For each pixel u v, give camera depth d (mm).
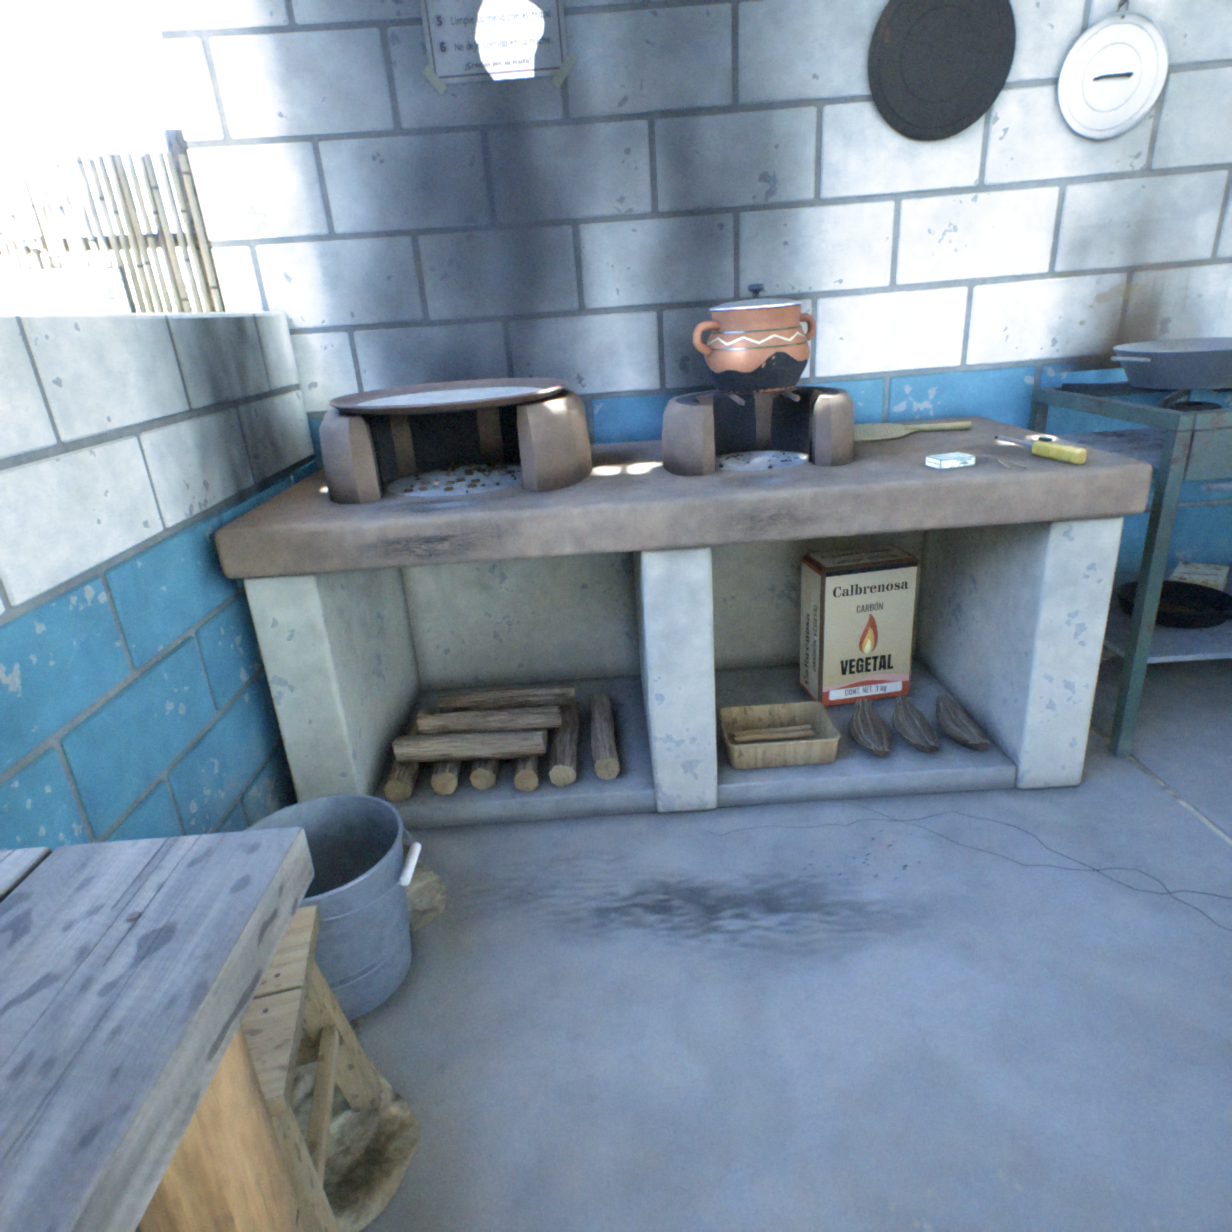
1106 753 1908
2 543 1058
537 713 1922
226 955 372
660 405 2162
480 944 1462
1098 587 1619
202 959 370
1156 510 1693
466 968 1411
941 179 1988
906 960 1365
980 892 1504
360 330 2074
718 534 1528
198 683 1505
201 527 1556
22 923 403
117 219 2176
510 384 1937
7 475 1076
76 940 388
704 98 1911
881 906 1485
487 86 1892
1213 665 2287
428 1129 1142
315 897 1204
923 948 1387
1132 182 2003
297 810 1442
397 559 1530
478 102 1903
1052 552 1591
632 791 1779
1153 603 1753
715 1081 1180
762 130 1937
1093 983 1302
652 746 1734
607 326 2087
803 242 2030
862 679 2058
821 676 2039
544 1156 1095
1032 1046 1203
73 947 384
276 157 1937
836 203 2005
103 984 361
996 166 1983
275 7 1835
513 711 1927
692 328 2092
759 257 2036
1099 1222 984
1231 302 2110
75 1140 293
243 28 1852
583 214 1991
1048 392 2065
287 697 1662
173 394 1496
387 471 1860
